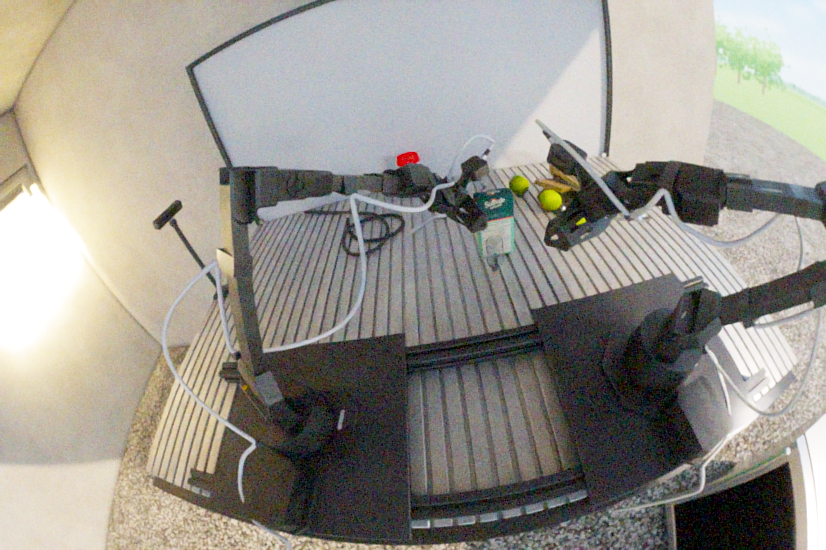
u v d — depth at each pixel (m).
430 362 0.523
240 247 0.283
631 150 1.177
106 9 0.462
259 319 0.756
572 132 1.029
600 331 0.465
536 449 0.384
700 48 0.746
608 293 0.522
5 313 0.510
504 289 0.663
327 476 0.373
